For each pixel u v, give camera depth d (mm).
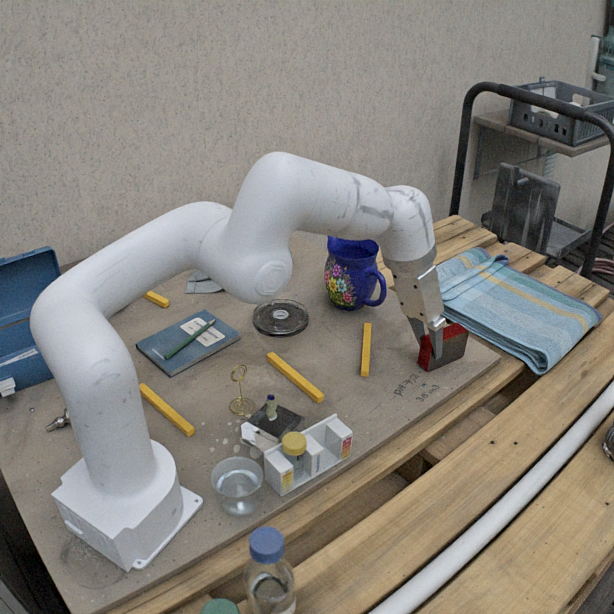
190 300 1077
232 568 626
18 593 817
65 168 1008
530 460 774
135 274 631
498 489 731
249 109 1228
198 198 1247
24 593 895
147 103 1061
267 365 924
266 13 1137
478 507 707
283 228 578
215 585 616
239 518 672
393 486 885
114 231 1142
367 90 1435
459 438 844
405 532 676
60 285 580
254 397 859
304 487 718
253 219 565
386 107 1509
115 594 565
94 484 598
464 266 1174
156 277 654
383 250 768
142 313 1035
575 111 1310
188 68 1084
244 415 826
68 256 1093
